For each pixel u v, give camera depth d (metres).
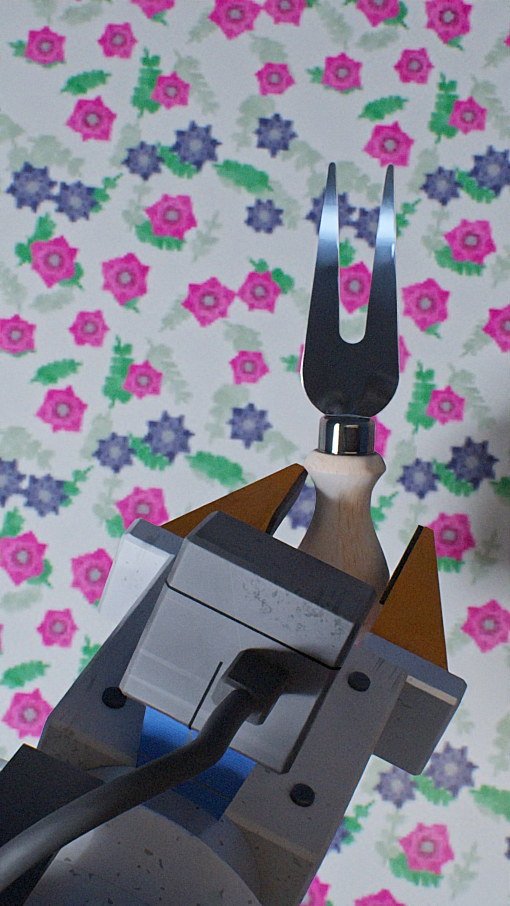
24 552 0.571
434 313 0.583
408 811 0.560
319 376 0.499
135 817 0.328
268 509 0.483
